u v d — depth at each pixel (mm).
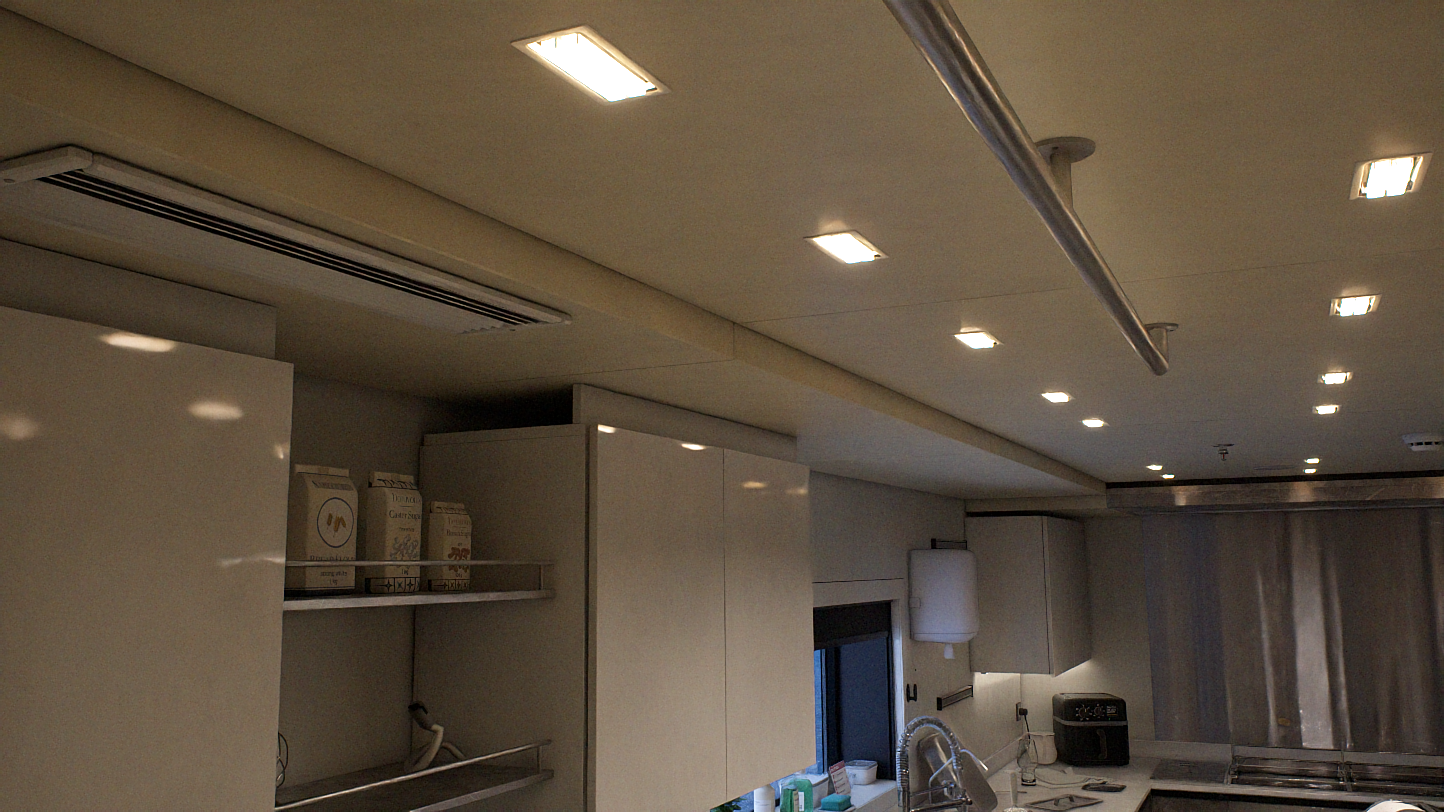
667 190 1034
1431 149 952
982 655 5019
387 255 1032
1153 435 3091
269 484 1182
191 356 1108
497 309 1239
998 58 771
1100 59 774
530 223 1129
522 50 748
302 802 1285
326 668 1690
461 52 754
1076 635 5452
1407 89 829
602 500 1760
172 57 756
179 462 1087
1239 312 1569
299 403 1679
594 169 978
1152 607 5720
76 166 776
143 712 1035
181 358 1097
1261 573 5534
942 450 2914
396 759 1807
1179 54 768
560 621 1747
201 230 931
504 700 1771
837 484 3695
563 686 1731
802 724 2406
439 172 981
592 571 1736
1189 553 5679
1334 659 5361
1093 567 5864
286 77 789
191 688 1081
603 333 1410
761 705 2228
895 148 936
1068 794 4722
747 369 1680
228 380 1145
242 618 1140
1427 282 1410
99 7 688
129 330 1084
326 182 922
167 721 1056
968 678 5003
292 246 979
